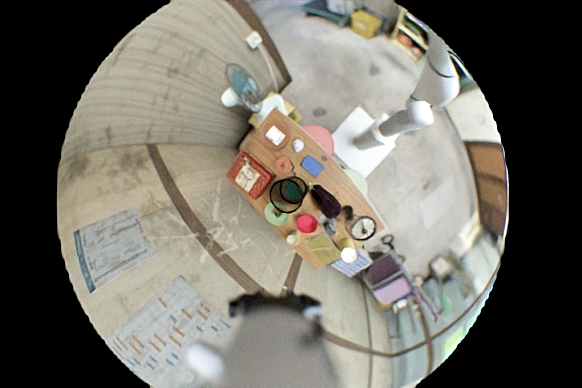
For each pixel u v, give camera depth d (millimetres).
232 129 979
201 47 244
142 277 186
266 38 376
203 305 270
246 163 601
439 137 548
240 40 321
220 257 439
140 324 91
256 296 162
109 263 113
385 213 989
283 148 608
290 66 846
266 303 92
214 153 897
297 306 99
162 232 321
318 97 893
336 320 557
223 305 315
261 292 188
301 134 559
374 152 876
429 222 804
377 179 941
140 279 177
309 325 68
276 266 611
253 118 917
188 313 220
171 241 331
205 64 346
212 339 204
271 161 649
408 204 875
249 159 589
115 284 100
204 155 785
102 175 170
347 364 298
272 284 513
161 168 451
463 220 545
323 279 790
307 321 74
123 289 115
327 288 744
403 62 416
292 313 76
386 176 902
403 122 276
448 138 487
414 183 803
